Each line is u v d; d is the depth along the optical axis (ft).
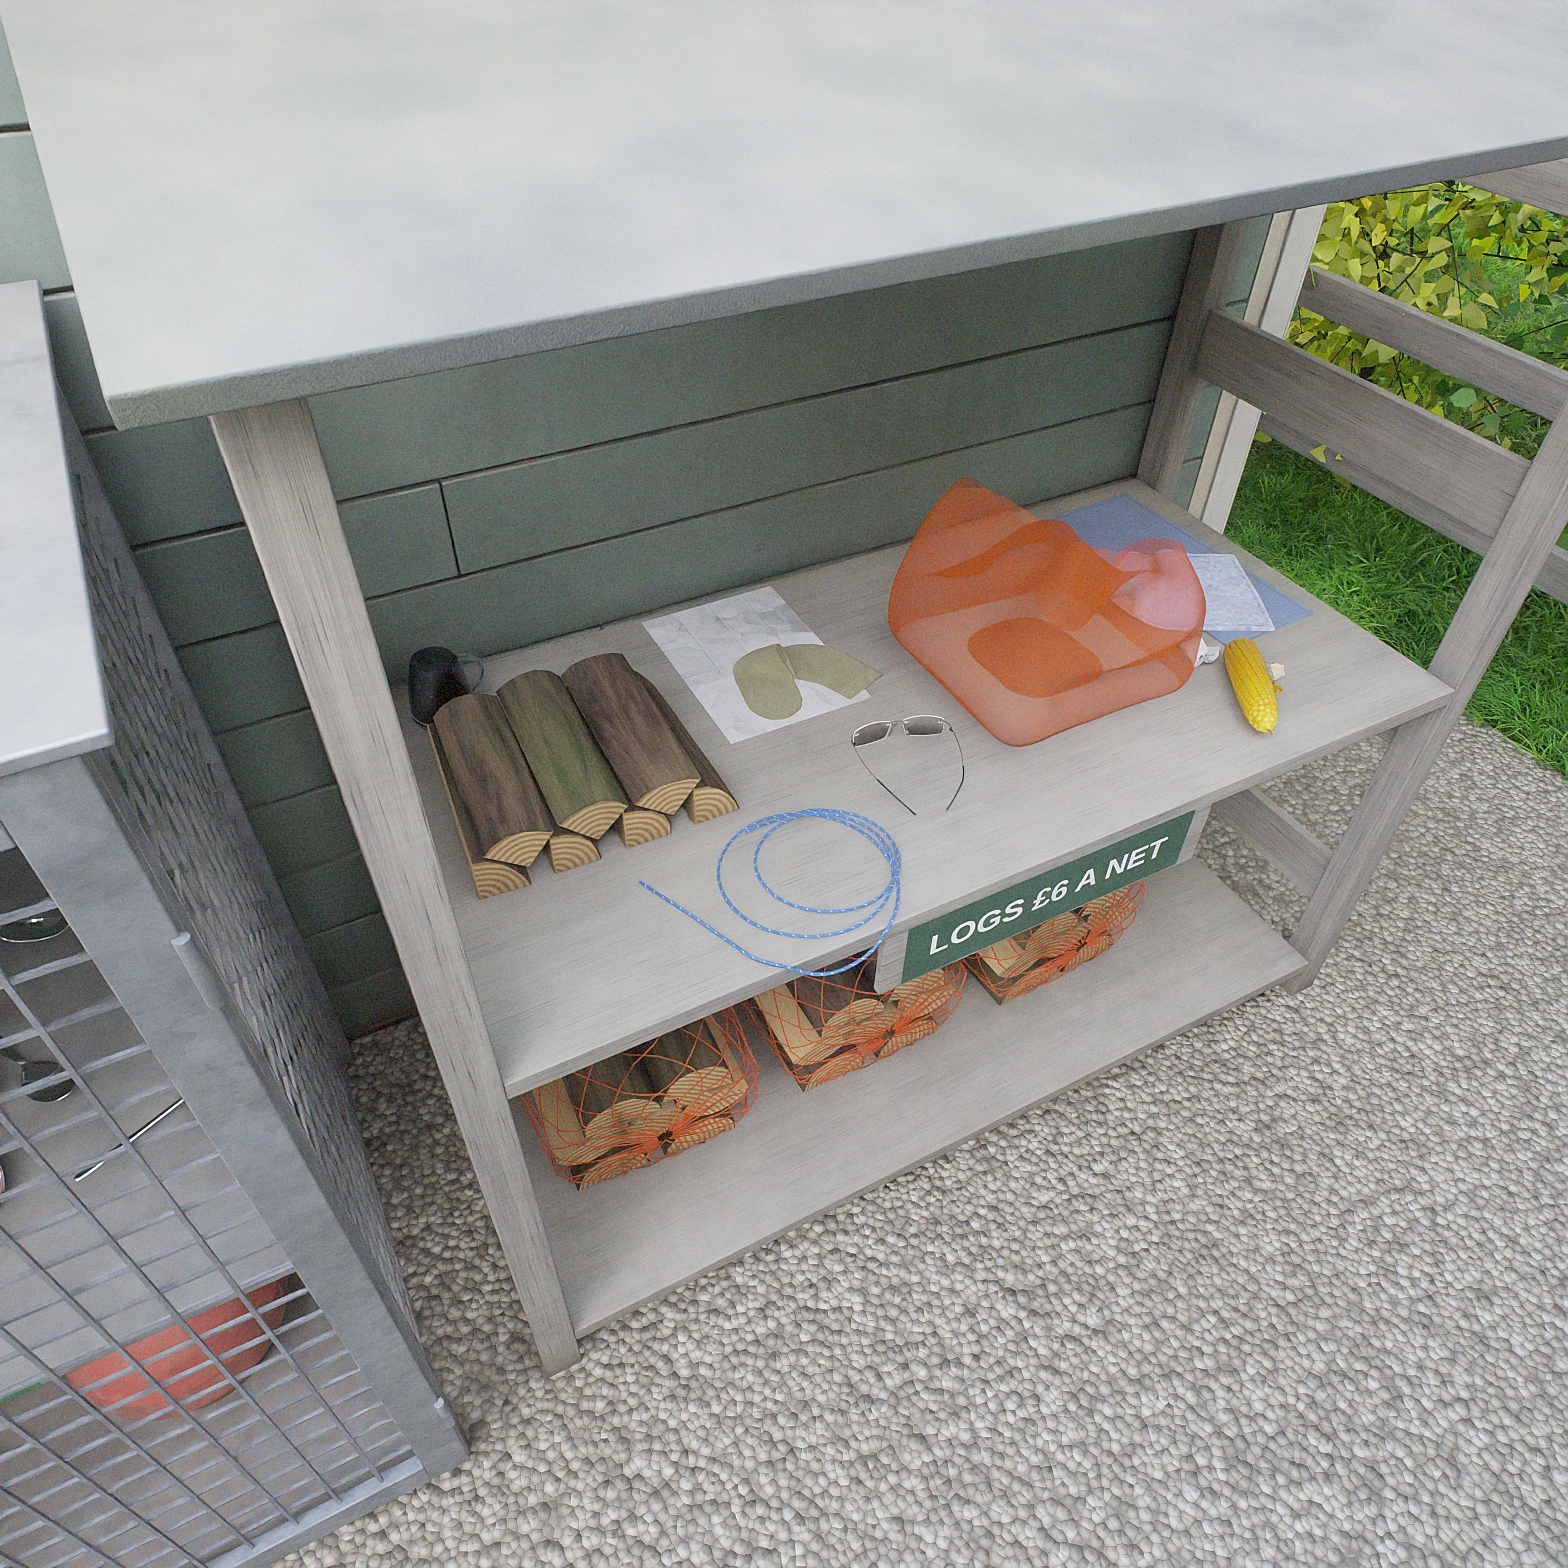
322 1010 5.937
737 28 2.840
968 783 4.622
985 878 4.250
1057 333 5.615
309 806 5.280
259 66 2.470
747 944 4.011
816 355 5.048
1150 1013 6.200
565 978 3.895
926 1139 5.640
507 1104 3.662
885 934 4.057
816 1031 5.551
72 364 3.741
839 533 5.761
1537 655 8.978
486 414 4.507
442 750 4.431
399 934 2.963
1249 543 10.201
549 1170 5.496
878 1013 5.687
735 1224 5.313
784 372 5.025
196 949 2.412
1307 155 2.610
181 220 2.023
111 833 2.158
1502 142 2.755
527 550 4.972
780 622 5.410
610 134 2.390
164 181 2.110
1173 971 6.407
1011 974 5.955
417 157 2.252
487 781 4.180
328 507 2.173
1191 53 2.983
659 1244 5.240
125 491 4.060
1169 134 2.625
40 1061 3.910
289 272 1.940
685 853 4.323
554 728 4.359
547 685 4.549
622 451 4.889
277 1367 5.052
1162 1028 6.130
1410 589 9.585
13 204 3.419
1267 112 2.760
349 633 2.358
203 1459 4.785
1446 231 16.293
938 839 4.393
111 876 2.216
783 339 4.921
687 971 3.923
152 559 4.247
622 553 5.220
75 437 3.751
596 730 4.445
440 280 1.962
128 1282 3.394
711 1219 5.329
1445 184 9.312
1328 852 6.182
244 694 4.771
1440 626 9.270
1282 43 3.089
